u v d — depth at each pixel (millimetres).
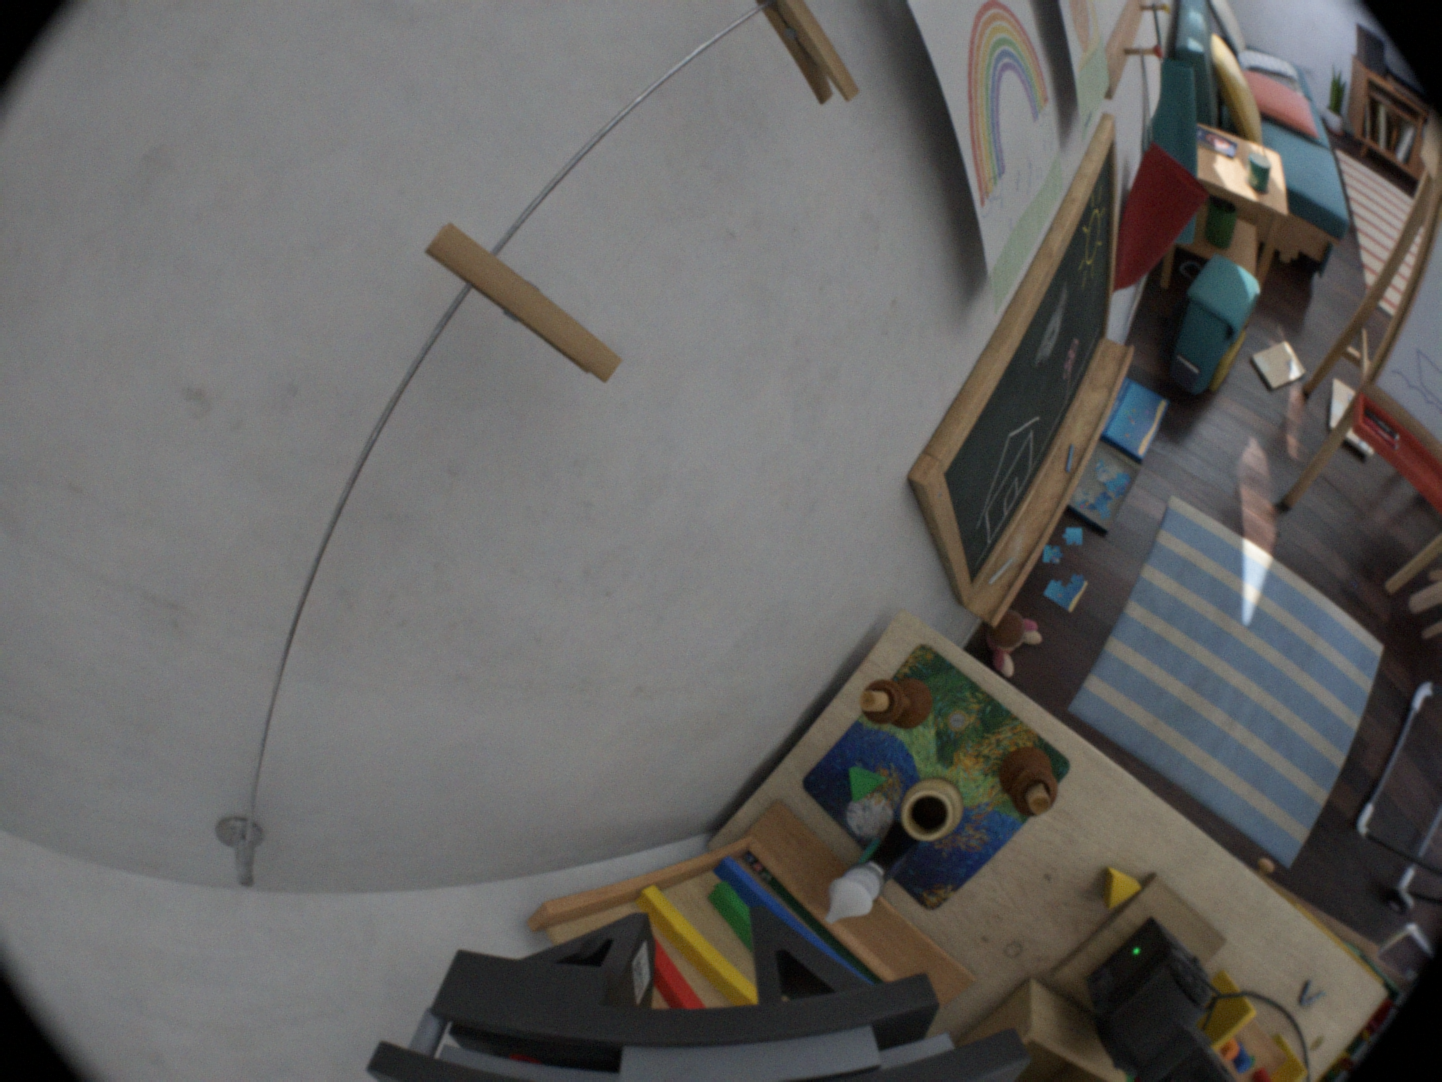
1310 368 740
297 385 119
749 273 217
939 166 258
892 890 438
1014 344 430
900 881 436
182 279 74
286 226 92
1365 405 377
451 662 216
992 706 457
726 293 216
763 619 394
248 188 76
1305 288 741
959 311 365
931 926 397
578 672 281
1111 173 477
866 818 486
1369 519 534
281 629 148
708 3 124
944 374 398
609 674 301
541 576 229
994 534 802
